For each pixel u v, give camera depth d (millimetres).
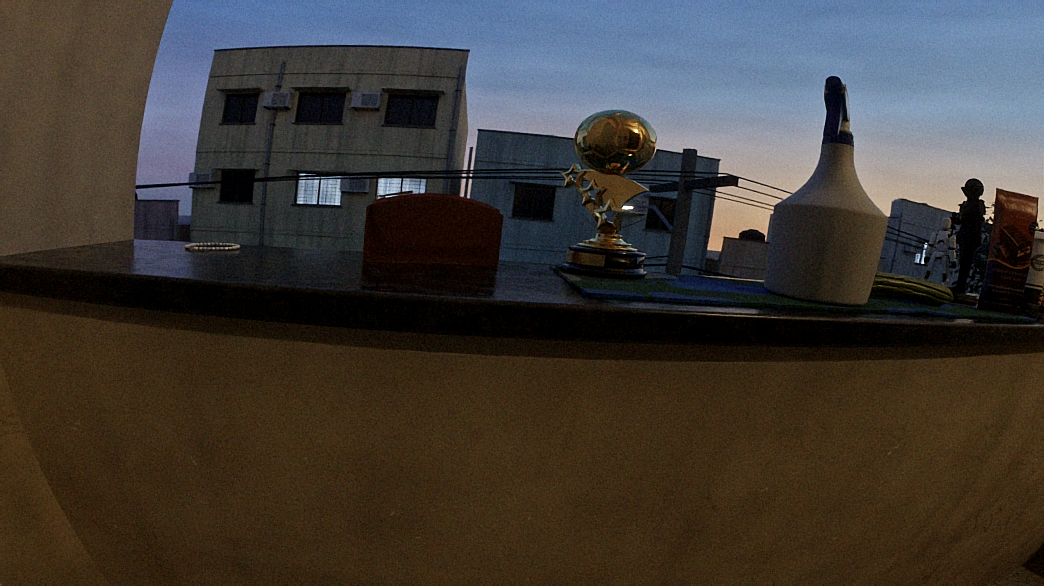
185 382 285
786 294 372
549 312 276
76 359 271
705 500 352
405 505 324
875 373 341
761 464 349
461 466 319
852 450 361
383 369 296
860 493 382
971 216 468
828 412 344
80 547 309
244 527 319
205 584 336
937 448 384
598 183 433
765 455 347
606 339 284
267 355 286
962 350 352
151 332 274
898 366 343
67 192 338
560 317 278
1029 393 396
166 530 315
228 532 319
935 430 375
